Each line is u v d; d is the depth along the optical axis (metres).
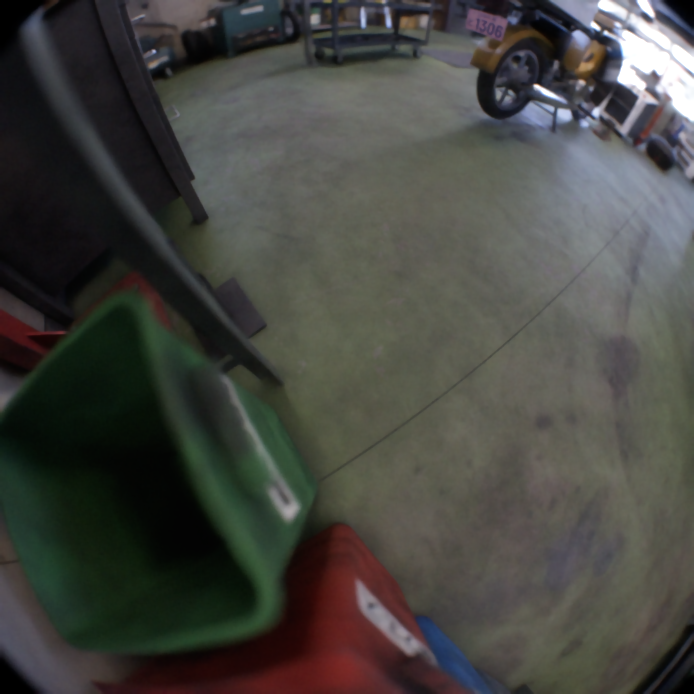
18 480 0.136
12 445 0.145
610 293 0.687
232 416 0.178
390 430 0.557
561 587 0.420
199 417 0.178
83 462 0.264
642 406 0.568
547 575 0.438
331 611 0.167
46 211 0.354
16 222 0.291
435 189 0.779
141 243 0.179
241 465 0.168
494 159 0.866
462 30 2.139
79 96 0.212
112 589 0.174
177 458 0.490
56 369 0.157
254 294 0.648
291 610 0.187
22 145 0.178
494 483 0.520
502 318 0.641
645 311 0.676
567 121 1.170
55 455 0.214
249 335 0.606
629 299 0.686
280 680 0.084
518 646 0.367
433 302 0.649
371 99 1.003
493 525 0.490
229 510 0.126
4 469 0.121
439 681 0.110
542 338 0.627
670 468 0.496
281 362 0.597
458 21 1.962
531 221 0.759
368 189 0.768
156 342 0.154
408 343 0.615
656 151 1.181
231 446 0.172
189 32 1.111
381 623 0.194
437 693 0.104
